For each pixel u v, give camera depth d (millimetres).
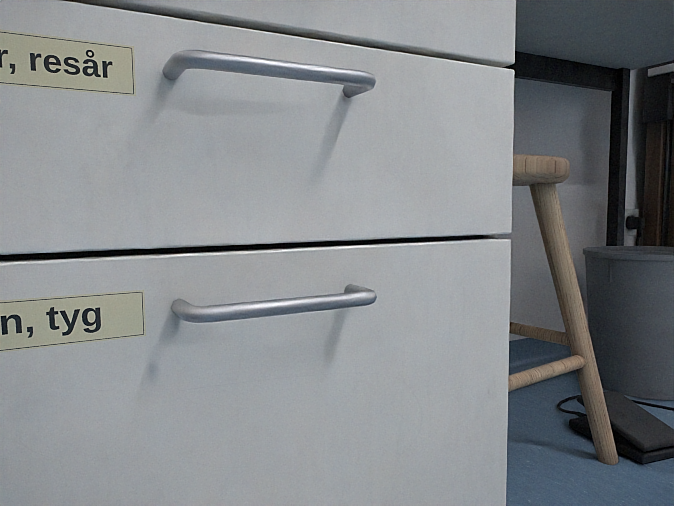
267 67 305
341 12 366
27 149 286
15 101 282
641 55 1216
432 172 412
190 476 341
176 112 320
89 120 299
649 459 796
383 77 385
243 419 355
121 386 317
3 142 281
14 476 294
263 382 359
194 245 331
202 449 343
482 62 437
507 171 448
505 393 466
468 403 447
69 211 297
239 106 338
